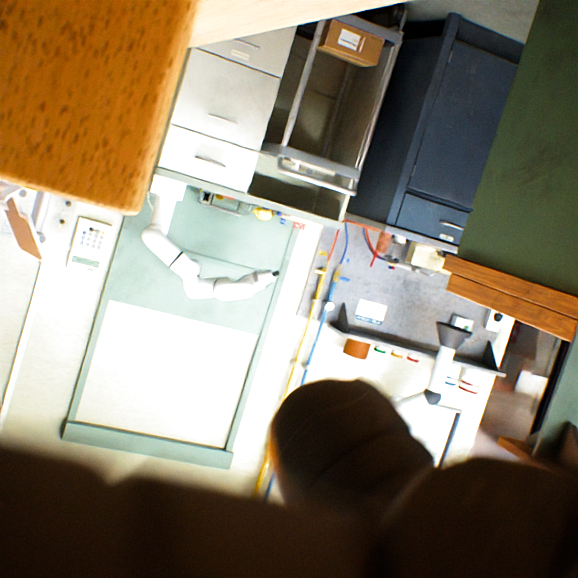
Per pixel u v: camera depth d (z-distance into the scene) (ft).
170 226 12.827
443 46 11.572
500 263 7.237
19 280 12.363
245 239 13.231
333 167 11.766
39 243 3.181
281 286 13.547
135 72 0.893
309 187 13.447
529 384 15.950
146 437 13.253
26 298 12.444
